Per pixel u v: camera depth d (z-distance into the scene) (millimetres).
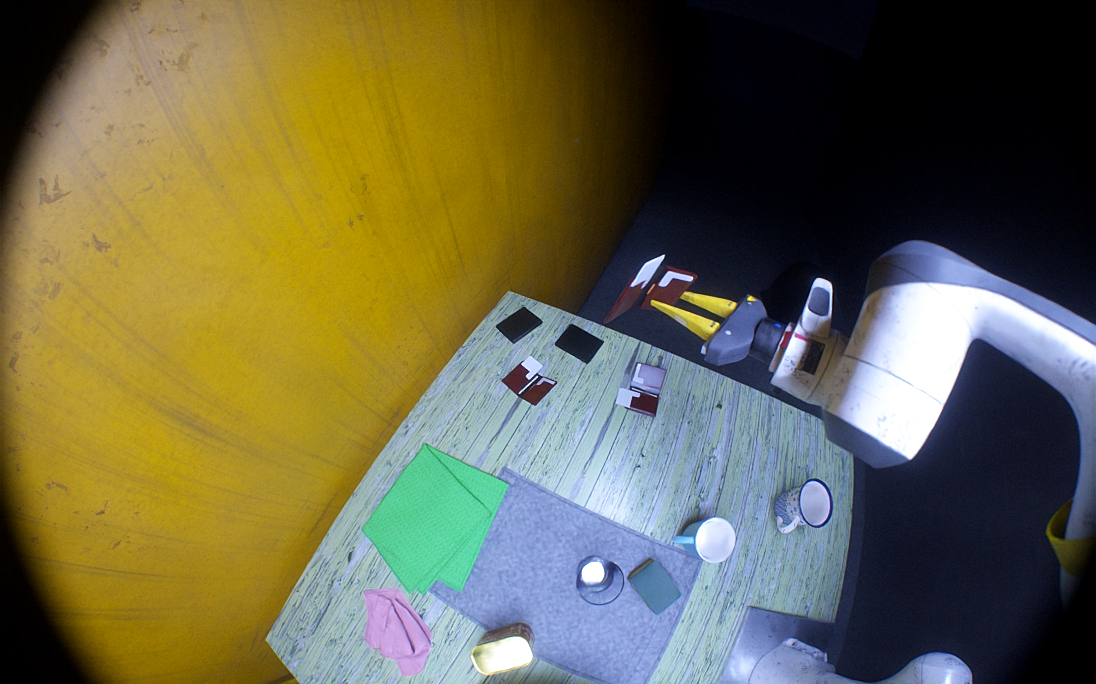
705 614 372
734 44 2164
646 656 332
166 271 135
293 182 249
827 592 338
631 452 582
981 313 57
